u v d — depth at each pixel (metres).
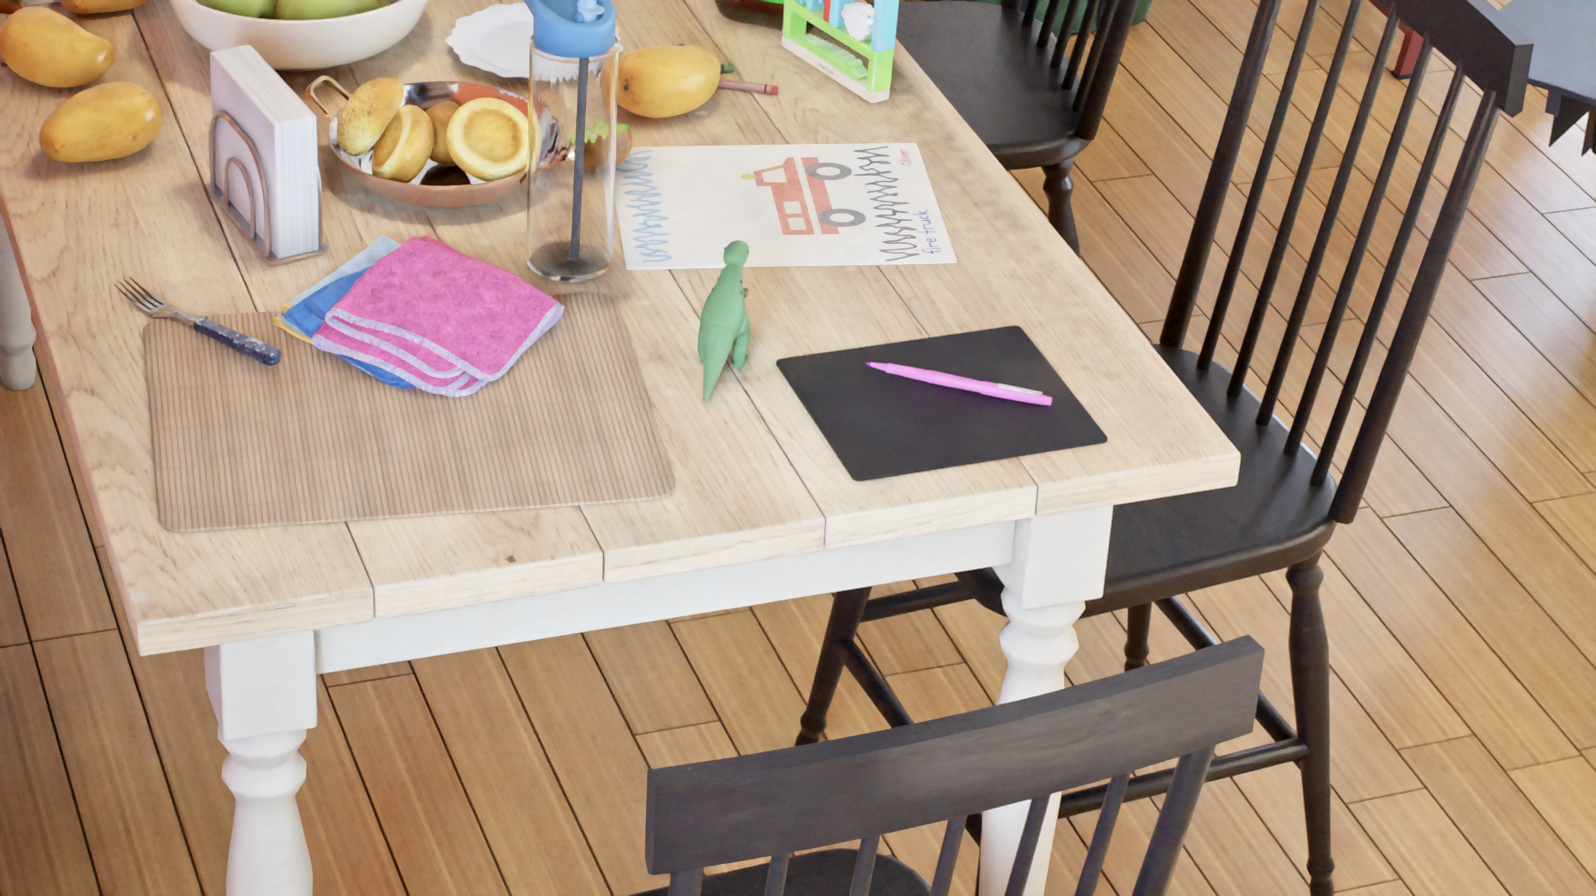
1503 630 3.830
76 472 3.935
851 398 2.707
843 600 3.426
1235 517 3.169
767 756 2.030
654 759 3.547
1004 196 3.013
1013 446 2.661
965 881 3.408
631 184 2.990
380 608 2.468
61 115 2.936
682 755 3.555
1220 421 3.310
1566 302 4.476
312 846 3.394
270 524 2.513
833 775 2.038
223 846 3.385
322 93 3.108
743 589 2.698
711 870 3.400
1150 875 2.263
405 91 3.053
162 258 2.838
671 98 3.067
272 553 2.486
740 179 3.009
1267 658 3.760
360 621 2.468
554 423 2.652
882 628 3.768
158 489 2.542
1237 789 3.558
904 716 3.349
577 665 3.678
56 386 2.698
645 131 3.079
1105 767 2.131
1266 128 4.851
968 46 3.980
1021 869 2.183
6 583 3.741
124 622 3.693
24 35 3.058
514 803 3.472
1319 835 3.350
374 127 2.935
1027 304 2.854
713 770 2.016
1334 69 3.199
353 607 2.459
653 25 3.264
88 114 2.937
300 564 2.476
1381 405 3.117
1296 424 3.252
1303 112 4.901
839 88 3.173
